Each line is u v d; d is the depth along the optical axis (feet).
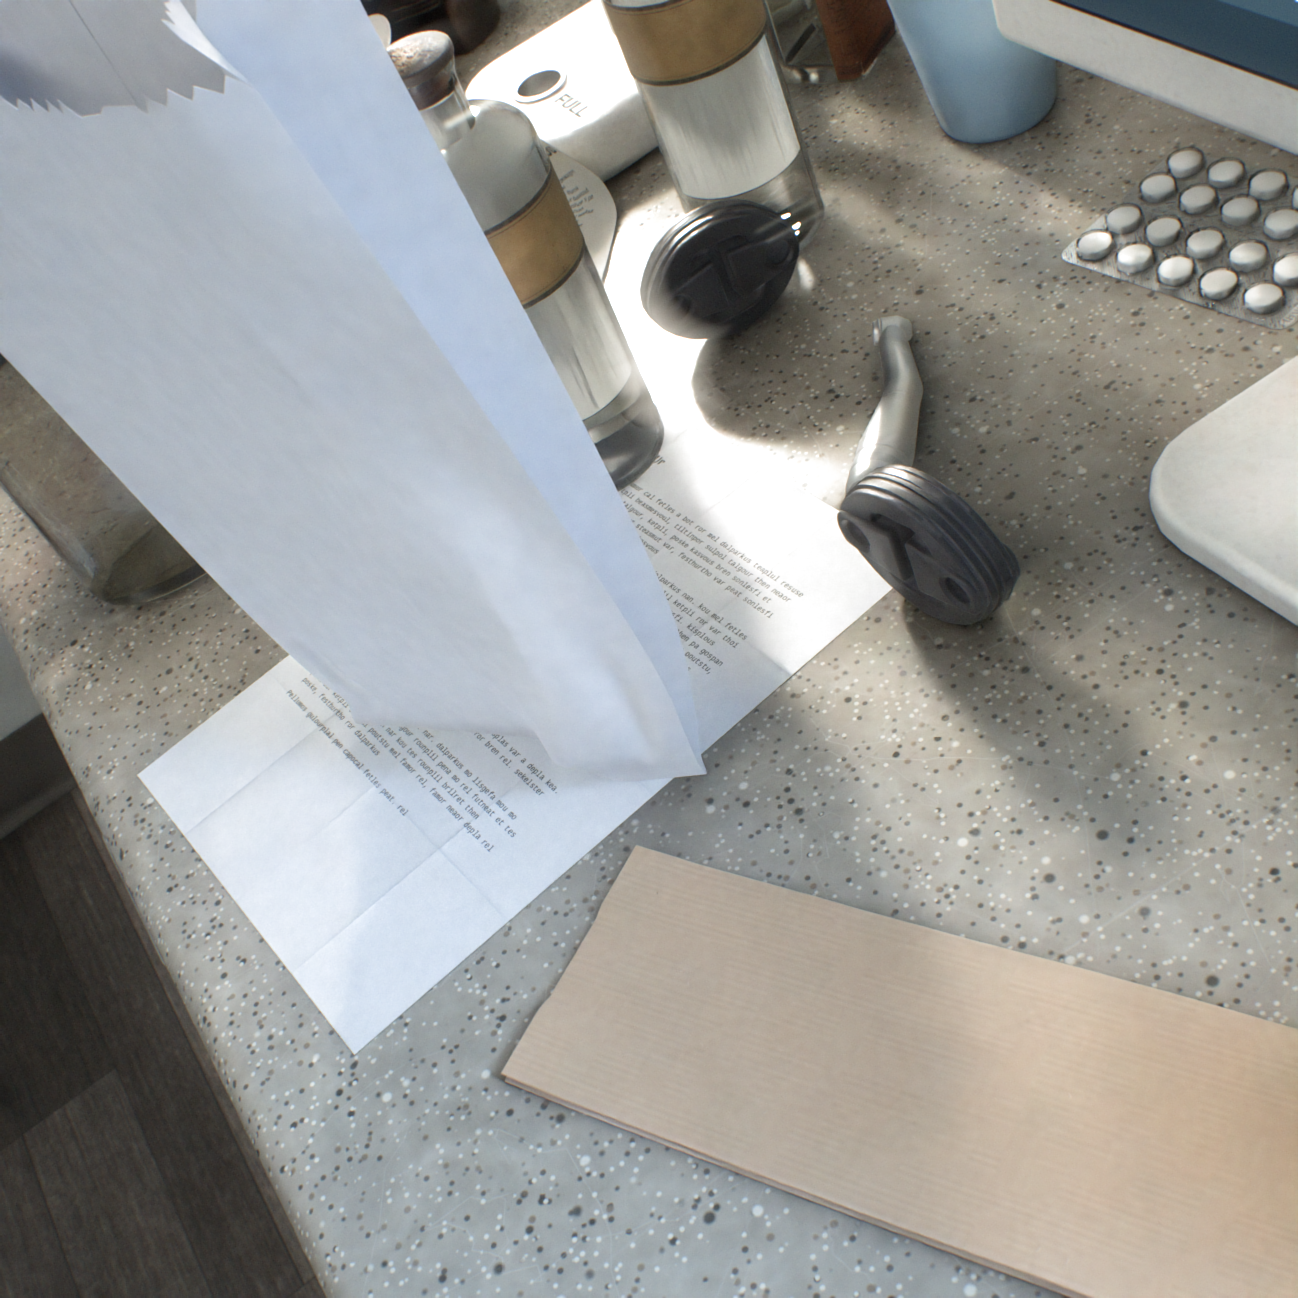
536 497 1.444
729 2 2.066
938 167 2.345
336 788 1.942
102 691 2.200
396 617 1.713
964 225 2.242
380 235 1.354
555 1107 1.578
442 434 1.413
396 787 1.912
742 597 1.928
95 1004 5.983
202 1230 5.230
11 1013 6.088
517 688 1.667
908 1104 1.453
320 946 1.797
